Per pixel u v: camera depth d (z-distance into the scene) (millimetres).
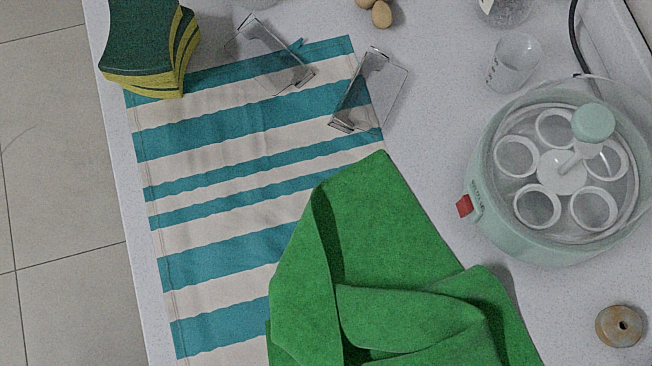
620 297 618
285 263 611
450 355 564
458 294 590
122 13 628
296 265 608
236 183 655
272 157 664
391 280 620
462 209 610
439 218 644
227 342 603
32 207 1483
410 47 709
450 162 664
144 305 615
